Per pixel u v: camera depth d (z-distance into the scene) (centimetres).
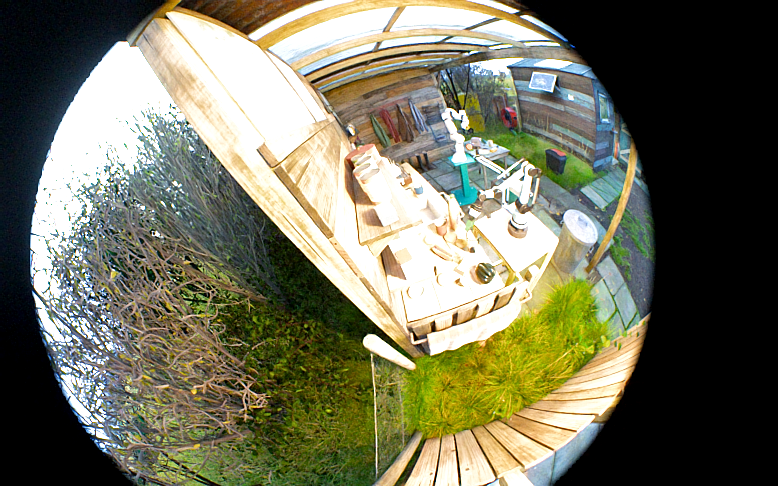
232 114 18.6
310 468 88.9
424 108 253.0
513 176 59.2
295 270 292.6
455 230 107.6
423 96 239.2
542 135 156.6
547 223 126.3
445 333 71.1
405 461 41.2
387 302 58.4
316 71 118.9
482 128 327.1
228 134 20.4
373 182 51.6
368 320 188.9
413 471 35.5
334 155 69.7
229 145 21.8
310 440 113.7
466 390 95.9
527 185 55.8
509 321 67.0
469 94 250.6
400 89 235.1
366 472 73.0
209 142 20.6
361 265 45.9
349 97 255.5
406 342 92.3
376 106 267.4
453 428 73.8
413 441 65.5
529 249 69.5
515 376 75.0
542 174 159.8
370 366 154.2
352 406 133.3
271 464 98.8
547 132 148.1
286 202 30.6
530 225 75.7
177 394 52.2
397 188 59.6
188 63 8.4
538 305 97.2
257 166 25.2
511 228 80.5
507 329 107.0
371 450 92.7
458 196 240.7
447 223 110.9
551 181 142.1
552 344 66.0
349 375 156.4
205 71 12.2
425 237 115.3
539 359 67.8
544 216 133.1
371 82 229.7
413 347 103.0
